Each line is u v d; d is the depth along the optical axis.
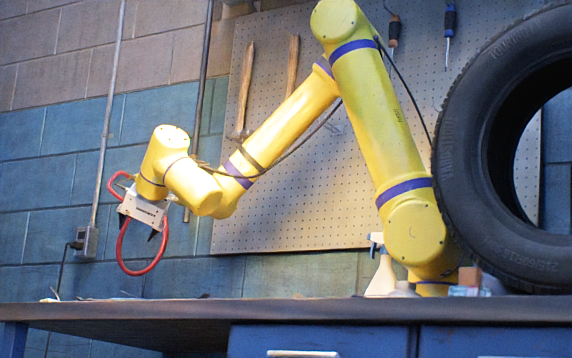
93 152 3.668
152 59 3.619
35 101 3.934
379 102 2.526
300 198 3.052
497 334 1.901
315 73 2.793
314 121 2.823
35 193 3.791
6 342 2.652
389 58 2.618
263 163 2.804
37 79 3.962
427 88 2.896
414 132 2.882
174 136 2.735
